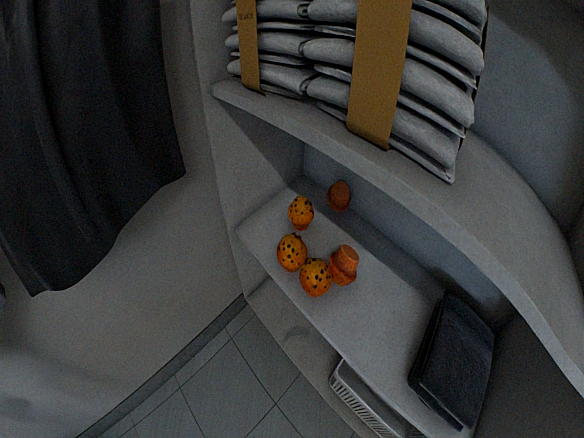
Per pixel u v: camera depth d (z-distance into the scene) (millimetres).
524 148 172
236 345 795
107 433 436
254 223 597
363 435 478
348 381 594
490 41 163
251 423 605
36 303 185
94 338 359
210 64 340
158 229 439
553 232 98
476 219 126
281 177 659
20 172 97
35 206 137
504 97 183
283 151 613
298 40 214
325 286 416
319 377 615
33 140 107
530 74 104
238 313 880
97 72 166
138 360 518
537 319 57
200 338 733
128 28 179
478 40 91
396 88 144
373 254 519
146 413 564
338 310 430
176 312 588
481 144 233
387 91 151
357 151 184
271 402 656
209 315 733
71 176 183
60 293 253
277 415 626
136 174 274
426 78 127
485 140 250
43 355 195
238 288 811
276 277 487
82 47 133
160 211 427
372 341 380
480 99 233
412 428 447
